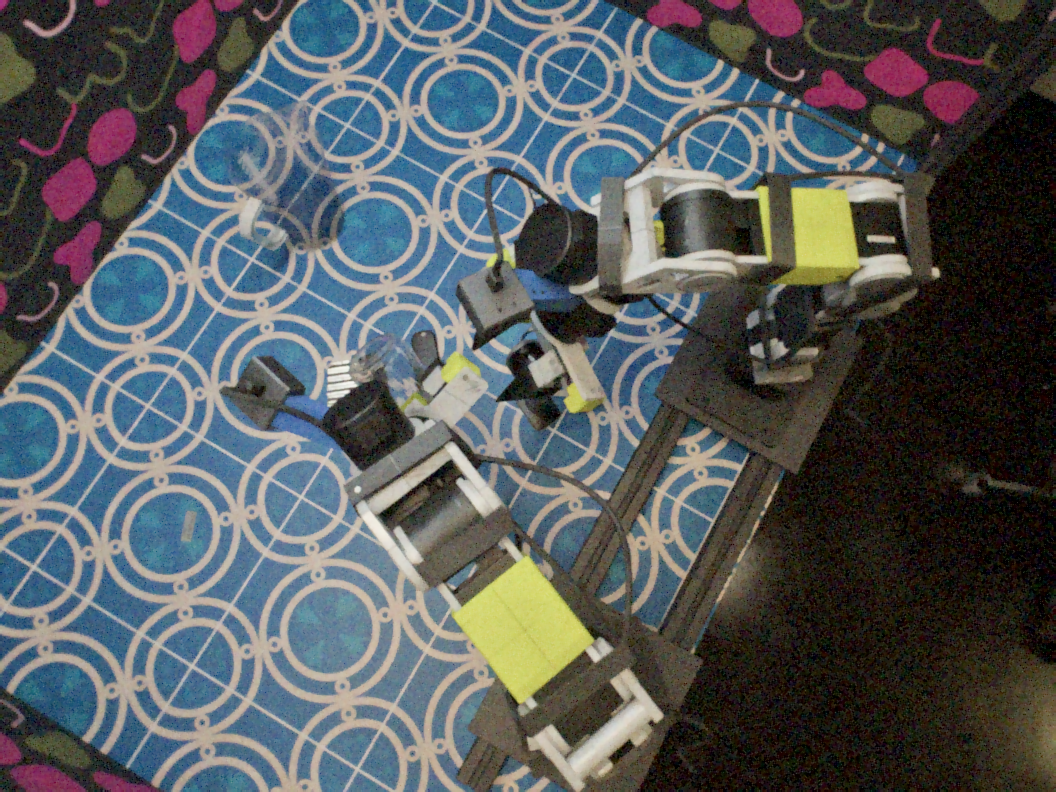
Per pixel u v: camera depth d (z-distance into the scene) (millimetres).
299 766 965
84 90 923
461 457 558
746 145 1169
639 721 558
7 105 842
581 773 550
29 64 841
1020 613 1826
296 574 1015
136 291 1091
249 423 1056
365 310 1095
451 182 1141
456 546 546
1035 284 2008
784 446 1023
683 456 1063
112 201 1057
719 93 1186
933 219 2039
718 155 1164
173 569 1011
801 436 1027
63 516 1022
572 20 1206
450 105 1169
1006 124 2107
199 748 966
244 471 1042
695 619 978
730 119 1177
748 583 1823
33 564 1008
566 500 1046
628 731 556
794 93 1180
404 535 553
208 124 1150
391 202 1132
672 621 977
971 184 2065
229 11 1074
